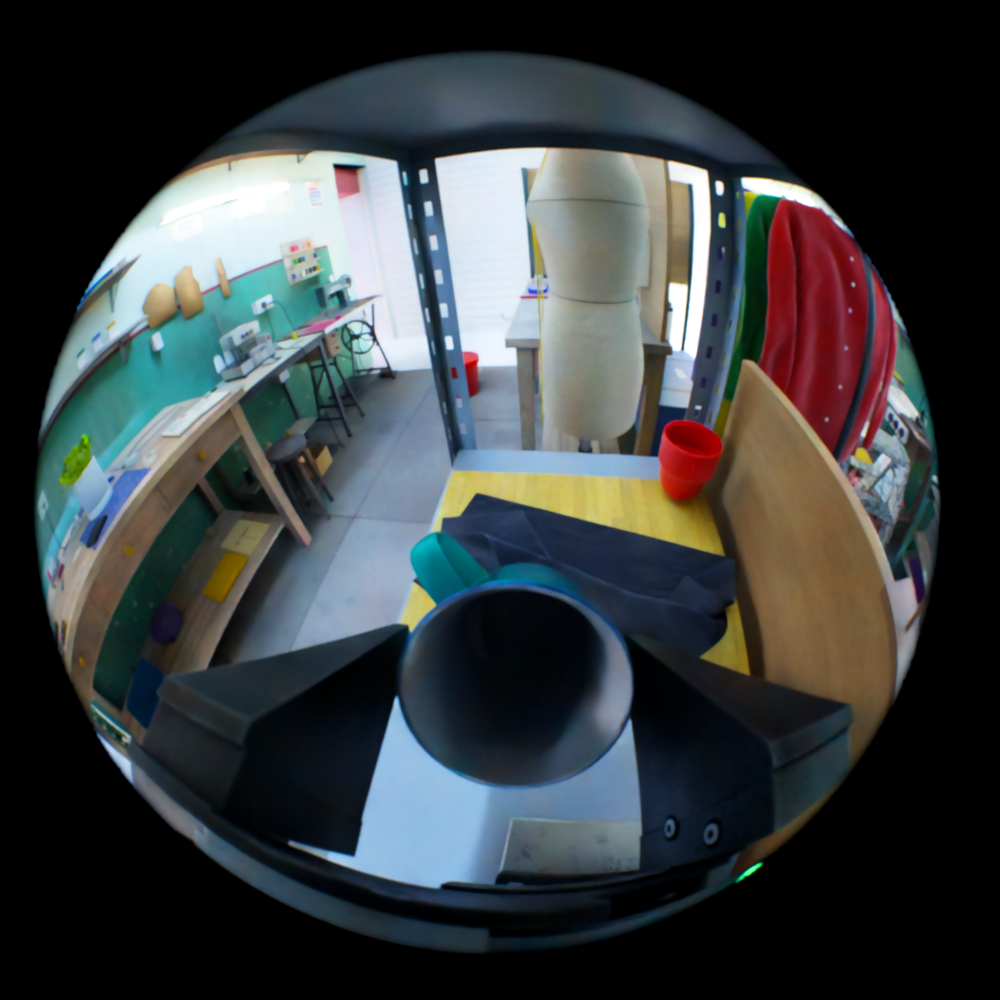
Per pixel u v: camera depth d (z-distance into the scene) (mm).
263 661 67
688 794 51
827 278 335
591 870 170
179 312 1194
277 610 1409
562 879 162
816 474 255
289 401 2234
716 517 522
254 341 1621
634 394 707
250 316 1743
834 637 195
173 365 1260
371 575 1520
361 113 131
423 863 198
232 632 1324
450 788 257
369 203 2753
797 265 366
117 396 934
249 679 55
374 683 93
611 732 102
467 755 115
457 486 550
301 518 1757
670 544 427
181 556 1435
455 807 243
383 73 62
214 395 1117
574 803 235
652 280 985
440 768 272
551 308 666
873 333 295
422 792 254
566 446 1744
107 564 596
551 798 242
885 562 147
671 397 1540
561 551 441
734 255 304
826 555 232
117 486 781
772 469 348
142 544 751
